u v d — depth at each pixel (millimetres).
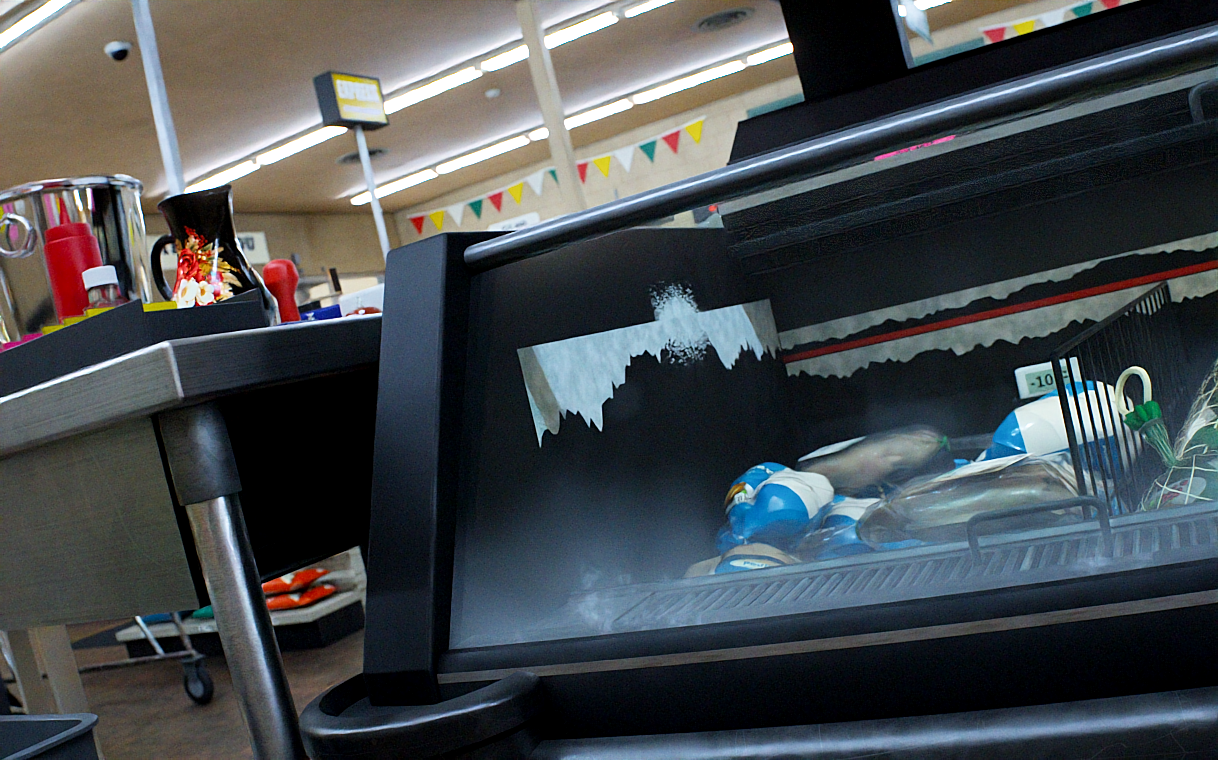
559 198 13098
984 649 548
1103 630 520
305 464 980
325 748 649
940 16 10355
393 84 8456
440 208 13859
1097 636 522
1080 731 510
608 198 12817
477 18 7385
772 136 1392
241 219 11771
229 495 805
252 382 795
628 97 10703
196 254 969
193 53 6617
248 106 8030
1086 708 517
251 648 799
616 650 650
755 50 10077
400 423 783
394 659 721
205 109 7814
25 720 763
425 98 9102
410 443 772
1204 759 477
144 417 794
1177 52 601
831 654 586
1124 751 496
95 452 864
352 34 7066
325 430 1012
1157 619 509
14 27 5290
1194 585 502
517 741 656
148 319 787
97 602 889
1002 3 10332
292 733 809
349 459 1033
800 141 1342
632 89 10592
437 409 771
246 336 799
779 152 722
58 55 6011
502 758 648
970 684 550
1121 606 517
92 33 5848
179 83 7096
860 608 591
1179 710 492
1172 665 504
